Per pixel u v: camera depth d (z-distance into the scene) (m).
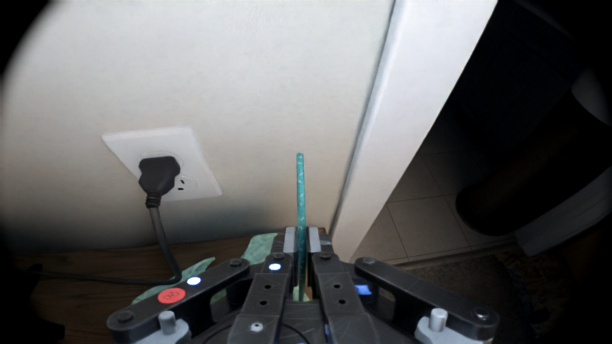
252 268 0.123
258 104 0.193
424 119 0.211
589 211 0.828
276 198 0.320
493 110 1.378
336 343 0.064
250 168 0.260
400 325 0.100
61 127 0.181
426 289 0.096
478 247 1.176
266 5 0.135
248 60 0.162
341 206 0.340
